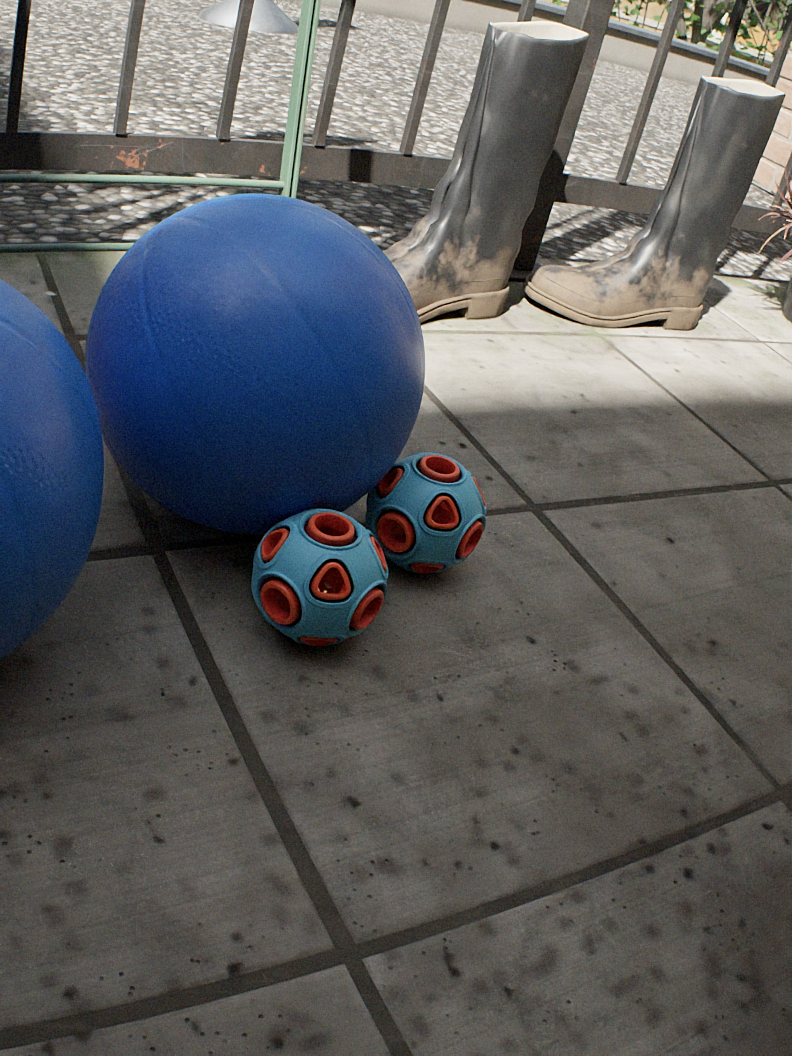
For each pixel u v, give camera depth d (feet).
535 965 1.433
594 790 1.769
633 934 1.514
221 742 1.676
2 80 5.303
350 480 1.908
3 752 1.538
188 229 1.786
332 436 1.798
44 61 5.933
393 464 2.053
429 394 2.951
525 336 3.482
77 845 1.431
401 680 1.903
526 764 1.789
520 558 2.337
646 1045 1.339
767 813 1.804
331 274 1.763
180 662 1.811
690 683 2.101
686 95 13.081
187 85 5.945
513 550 2.358
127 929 1.333
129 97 2.928
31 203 3.619
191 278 1.722
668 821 1.739
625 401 3.237
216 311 1.699
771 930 1.558
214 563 2.065
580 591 2.281
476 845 1.610
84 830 1.457
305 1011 1.292
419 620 2.064
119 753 1.601
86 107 5.029
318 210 1.890
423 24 12.367
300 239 1.771
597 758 1.839
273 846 1.521
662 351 3.720
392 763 1.723
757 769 1.901
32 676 1.692
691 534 2.619
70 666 1.735
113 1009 1.229
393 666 1.931
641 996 1.414
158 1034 1.209
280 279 1.722
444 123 6.525
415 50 9.685
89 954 1.283
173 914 1.374
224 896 1.422
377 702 1.840
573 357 3.446
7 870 1.359
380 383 1.825
